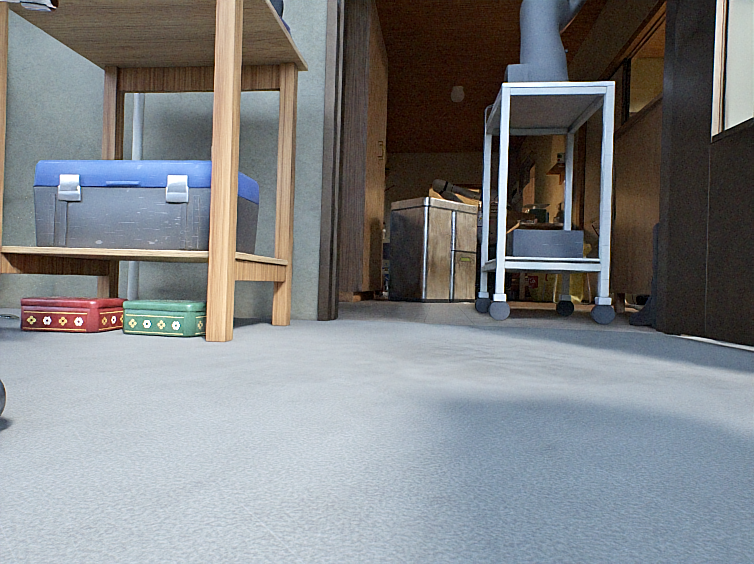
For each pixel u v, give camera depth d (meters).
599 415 0.449
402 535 0.223
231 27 0.882
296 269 1.442
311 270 1.436
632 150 2.377
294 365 0.659
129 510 0.240
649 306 1.578
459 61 5.156
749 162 1.003
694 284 1.169
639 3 3.362
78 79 1.541
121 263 1.514
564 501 0.265
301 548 0.210
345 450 0.333
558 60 1.814
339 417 0.413
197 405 0.439
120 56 1.241
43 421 0.381
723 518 0.253
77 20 1.076
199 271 1.481
